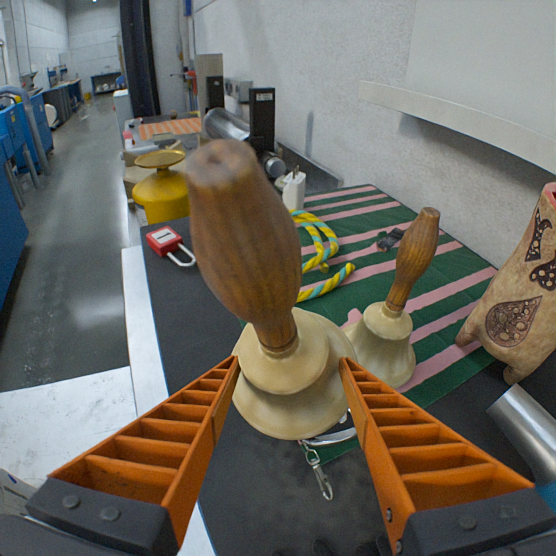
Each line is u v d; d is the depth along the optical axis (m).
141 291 0.383
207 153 0.050
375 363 0.256
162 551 0.052
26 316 1.589
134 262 0.431
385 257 0.417
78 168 3.568
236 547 0.166
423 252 0.194
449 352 0.290
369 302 0.346
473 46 0.323
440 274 0.391
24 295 1.728
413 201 0.541
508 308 0.221
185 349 0.293
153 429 0.094
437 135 0.450
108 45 9.892
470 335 0.270
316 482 0.202
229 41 1.156
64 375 1.313
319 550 0.160
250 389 0.154
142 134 1.326
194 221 0.056
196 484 0.080
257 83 1.022
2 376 1.256
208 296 0.352
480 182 0.405
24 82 4.669
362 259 0.408
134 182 0.718
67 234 2.302
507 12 0.254
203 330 0.312
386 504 0.071
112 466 0.071
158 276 0.378
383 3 0.439
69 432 0.342
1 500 0.166
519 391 0.189
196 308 0.337
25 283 1.819
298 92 0.795
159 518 0.055
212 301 0.346
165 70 1.970
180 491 0.067
